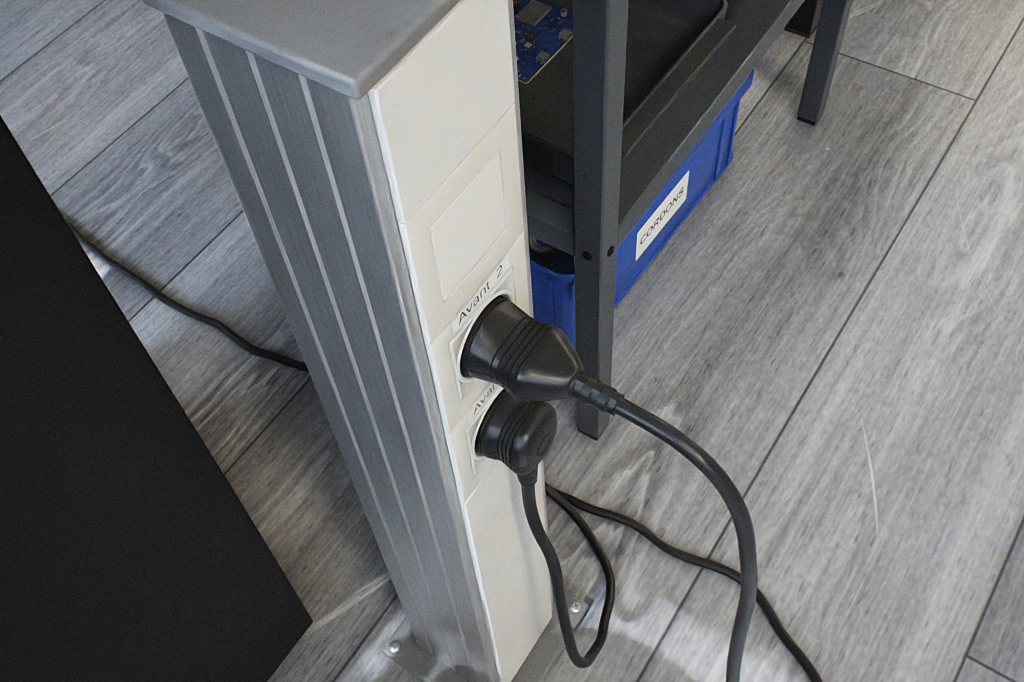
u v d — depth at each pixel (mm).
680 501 852
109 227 1071
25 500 465
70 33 1257
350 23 291
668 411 901
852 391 900
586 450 885
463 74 327
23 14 1285
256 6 299
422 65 304
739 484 857
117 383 483
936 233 993
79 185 1109
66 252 423
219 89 328
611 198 647
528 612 719
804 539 826
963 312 939
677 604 803
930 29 1157
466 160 353
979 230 991
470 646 689
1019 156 1041
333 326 418
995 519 825
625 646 787
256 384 947
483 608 628
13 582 482
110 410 487
